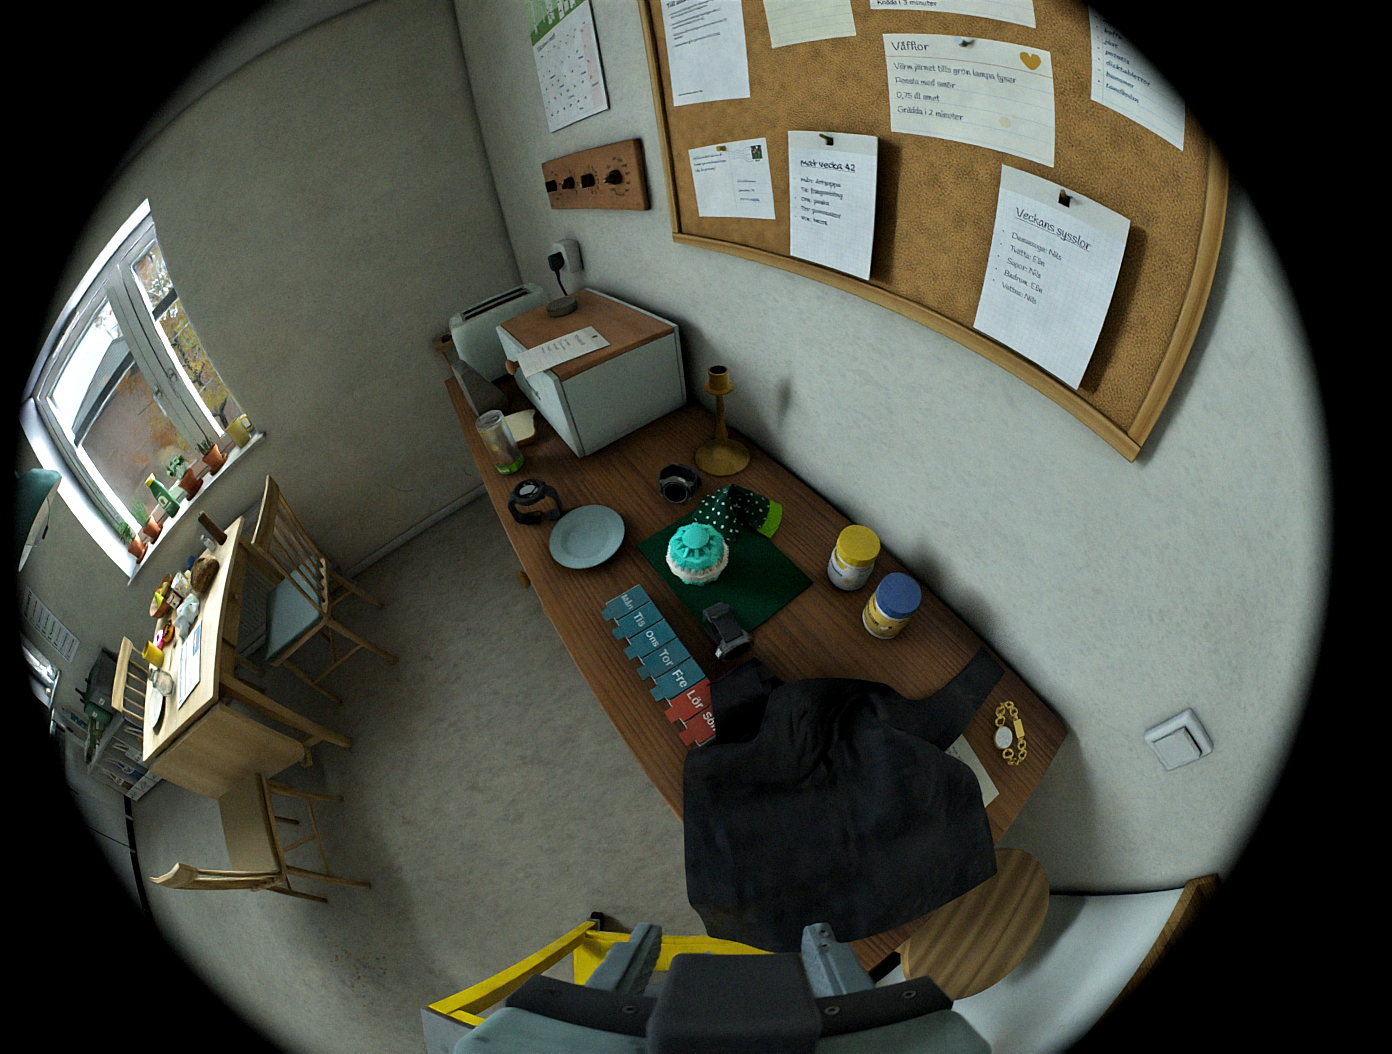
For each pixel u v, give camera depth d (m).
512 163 0.888
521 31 0.415
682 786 0.385
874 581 0.513
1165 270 0.088
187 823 0.642
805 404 0.555
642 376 0.693
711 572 0.501
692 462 0.694
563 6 0.299
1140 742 0.208
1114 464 0.208
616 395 0.686
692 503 0.636
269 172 0.526
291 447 1.212
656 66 0.320
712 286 0.575
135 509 0.688
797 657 0.465
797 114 0.264
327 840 0.885
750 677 0.413
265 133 0.399
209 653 0.650
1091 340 0.171
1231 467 0.090
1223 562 0.109
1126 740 0.231
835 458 0.560
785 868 0.300
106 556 0.545
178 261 0.435
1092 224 0.119
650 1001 0.054
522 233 1.150
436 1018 0.166
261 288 0.785
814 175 0.294
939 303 0.292
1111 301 0.146
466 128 0.890
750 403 0.670
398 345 1.309
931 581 0.497
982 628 0.438
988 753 0.338
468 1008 0.220
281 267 0.799
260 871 0.446
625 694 0.461
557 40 0.384
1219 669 0.108
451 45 0.584
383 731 1.223
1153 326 0.121
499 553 1.732
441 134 0.855
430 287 1.248
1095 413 0.200
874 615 0.444
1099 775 0.272
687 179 0.450
